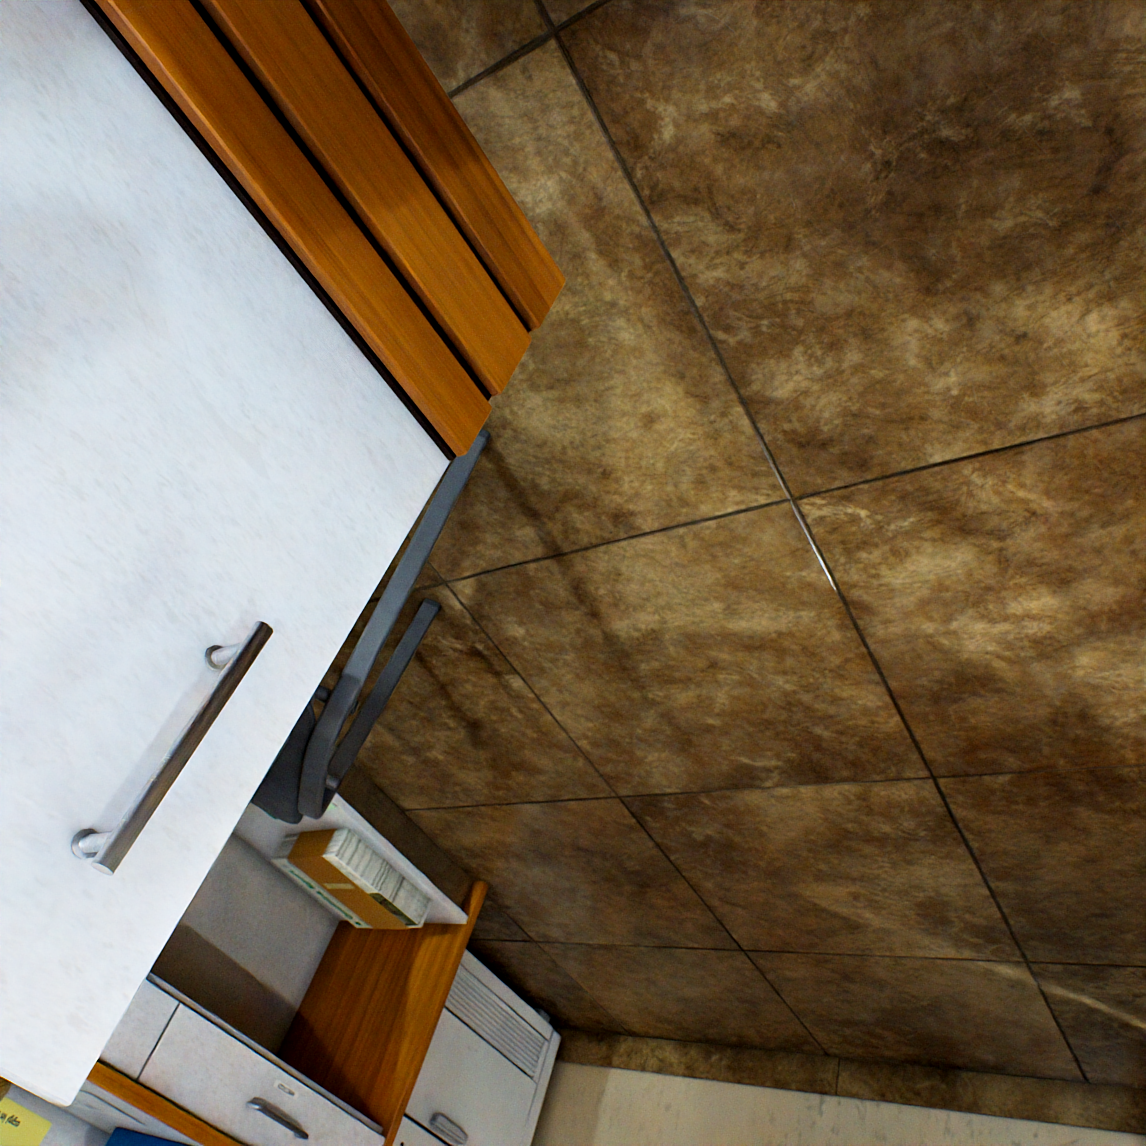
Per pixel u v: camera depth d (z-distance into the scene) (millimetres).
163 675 544
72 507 523
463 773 2059
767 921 2118
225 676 531
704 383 1179
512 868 2320
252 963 2353
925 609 1331
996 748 1490
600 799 1962
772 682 1539
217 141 643
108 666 520
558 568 1501
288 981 2429
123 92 610
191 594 570
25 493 505
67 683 500
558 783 1969
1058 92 852
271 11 708
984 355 1045
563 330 1186
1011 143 892
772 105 931
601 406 1251
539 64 969
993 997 2053
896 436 1150
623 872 2160
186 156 639
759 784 1753
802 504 1266
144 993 1651
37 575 500
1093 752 1431
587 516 1401
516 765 1968
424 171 830
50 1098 456
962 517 1204
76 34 591
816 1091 2502
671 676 1607
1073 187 902
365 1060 2202
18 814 468
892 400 1118
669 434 1250
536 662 1694
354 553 681
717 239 1043
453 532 1515
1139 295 953
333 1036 2307
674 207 1032
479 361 819
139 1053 1625
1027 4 814
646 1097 2741
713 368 1160
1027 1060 2215
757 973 2322
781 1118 2507
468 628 1684
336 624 654
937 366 1071
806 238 1013
